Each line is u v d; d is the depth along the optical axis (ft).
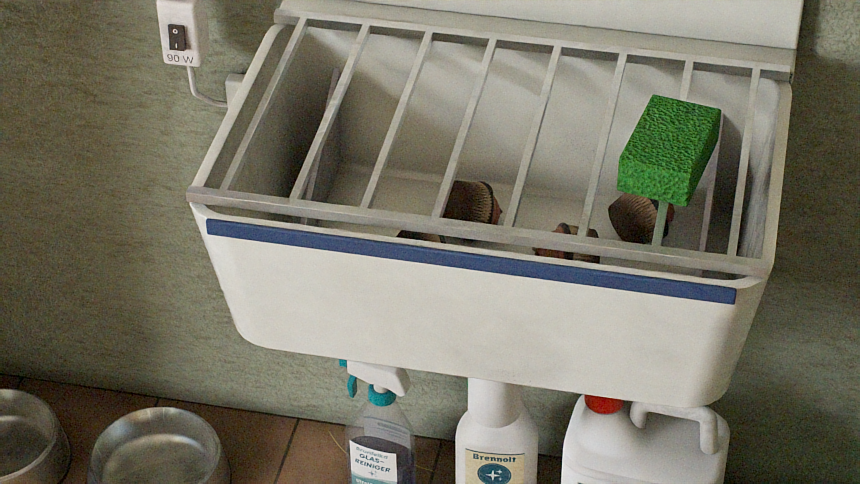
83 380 8.347
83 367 8.289
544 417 7.865
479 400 6.665
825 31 6.324
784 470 7.765
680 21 6.350
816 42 6.361
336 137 6.686
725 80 6.292
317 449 8.052
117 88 7.166
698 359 5.692
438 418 8.011
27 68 7.200
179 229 7.596
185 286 7.810
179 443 8.043
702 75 6.300
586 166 6.595
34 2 6.975
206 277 7.748
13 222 7.780
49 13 6.994
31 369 8.373
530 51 6.325
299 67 6.590
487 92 6.515
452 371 6.002
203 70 7.015
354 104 6.659
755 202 6.127
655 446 7.015
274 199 5.679
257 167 6.297
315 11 6.550
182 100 7.135
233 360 8.047
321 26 6.445
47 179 7.572
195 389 8.223
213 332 7.958
